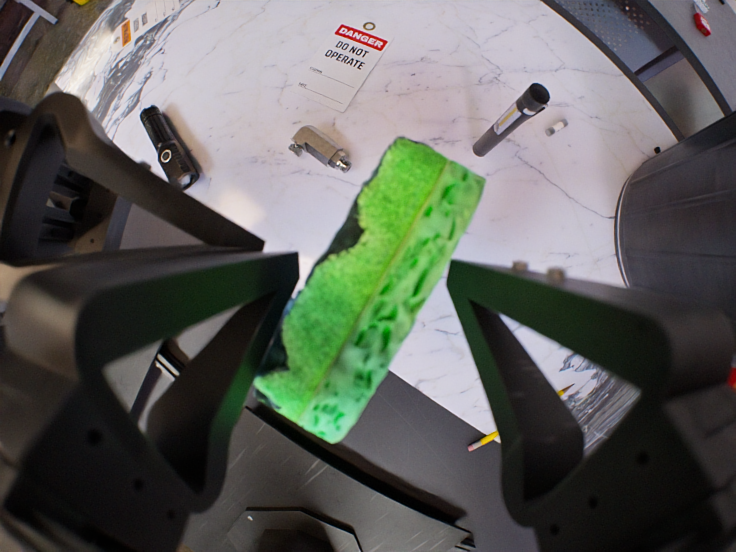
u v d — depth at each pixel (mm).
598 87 307
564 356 337
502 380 61
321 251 332
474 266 77
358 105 319
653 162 251
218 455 52
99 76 317
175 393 55
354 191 327
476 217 326
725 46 237
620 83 305
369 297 77
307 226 331
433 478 353
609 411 342
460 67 313
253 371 69
